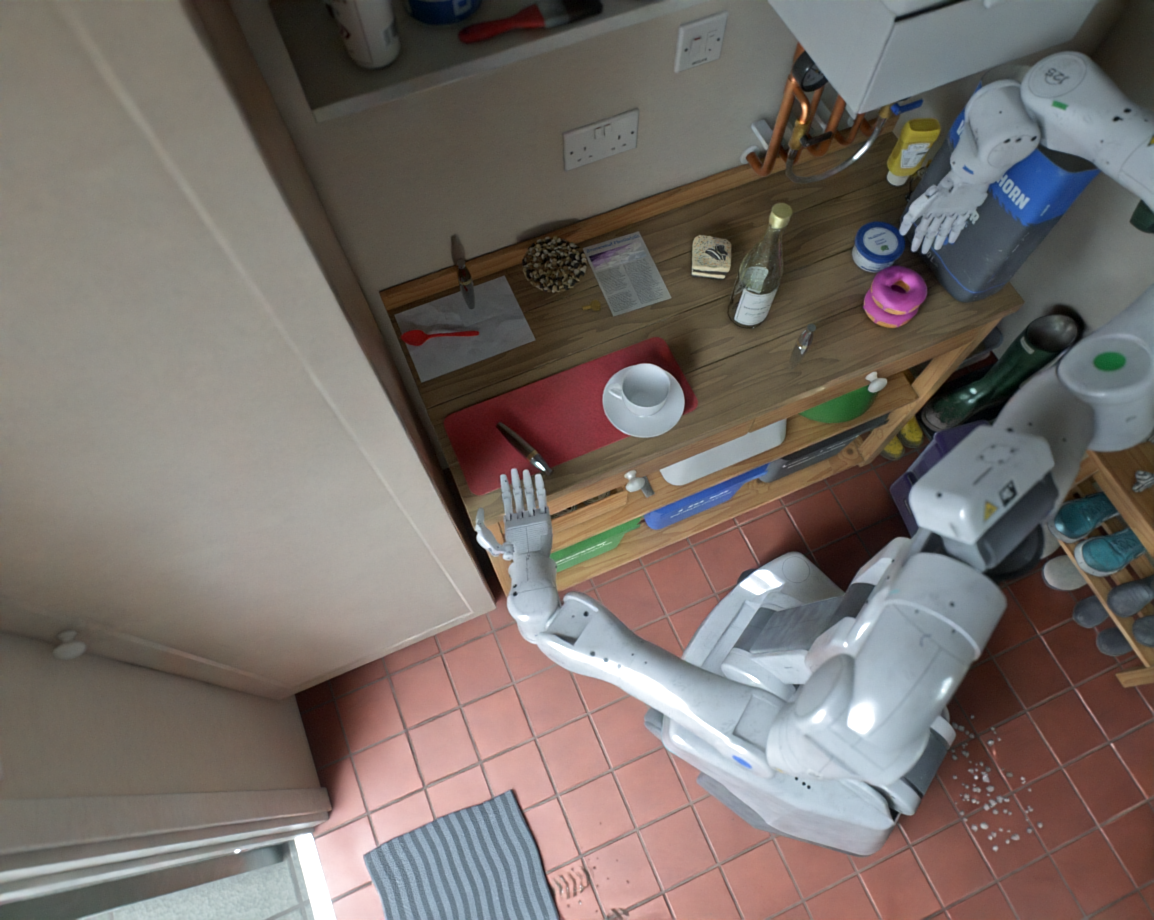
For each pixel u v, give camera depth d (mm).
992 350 2468
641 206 1564
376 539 1275
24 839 891
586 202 1513
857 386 1594
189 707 1454
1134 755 2006
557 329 1507
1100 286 2005
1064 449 806
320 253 721
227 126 517
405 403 1366
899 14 982
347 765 2011
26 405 677
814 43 1147
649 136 1423
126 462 809
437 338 1500
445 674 2097
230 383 765
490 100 1206
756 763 974
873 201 1621
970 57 1114
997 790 1977
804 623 1380
